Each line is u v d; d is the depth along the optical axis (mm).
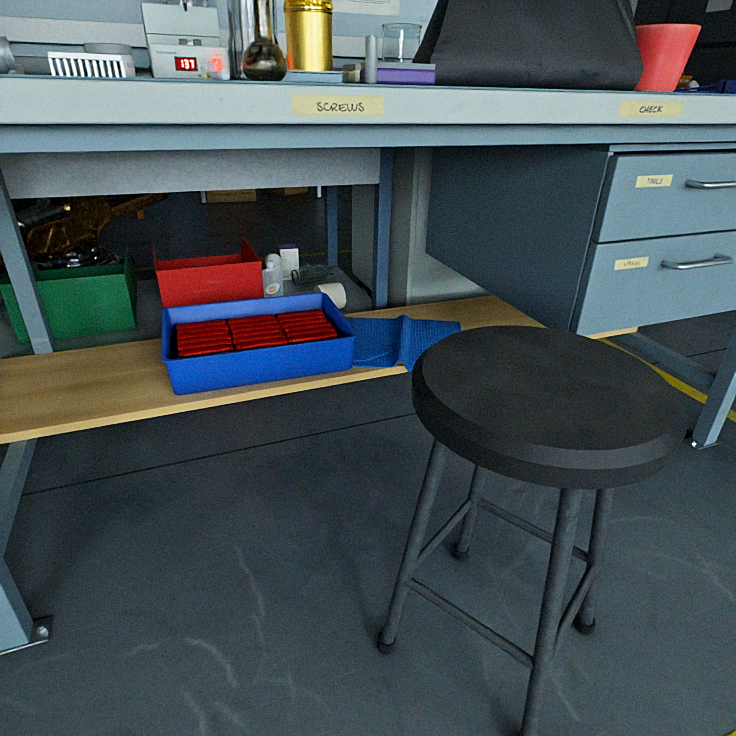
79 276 1753
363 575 927
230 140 581
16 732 692
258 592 891
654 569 954
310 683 758
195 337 1147
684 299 1020
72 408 1020
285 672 771
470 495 861
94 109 486
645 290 967
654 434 493
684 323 1976
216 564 940
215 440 1264
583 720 722
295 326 1213
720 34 4013
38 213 1987
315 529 1020
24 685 746
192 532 1006
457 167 1238
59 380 1112
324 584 908
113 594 881
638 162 823
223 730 700
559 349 646
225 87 517
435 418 531
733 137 855
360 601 880
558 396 546
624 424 506
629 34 823
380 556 965
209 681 757
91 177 1206
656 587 919
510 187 1063
